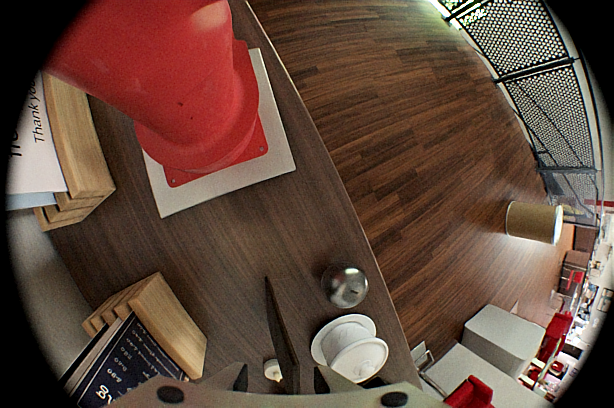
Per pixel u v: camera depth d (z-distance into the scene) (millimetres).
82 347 158
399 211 1416
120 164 218
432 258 1561
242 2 235
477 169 1656
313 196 301
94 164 178
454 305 1752
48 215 124
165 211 235
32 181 85
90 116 186
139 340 152
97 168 183
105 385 79
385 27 1268
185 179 235
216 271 273
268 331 301
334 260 319
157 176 228
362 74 1252
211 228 266
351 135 1269
